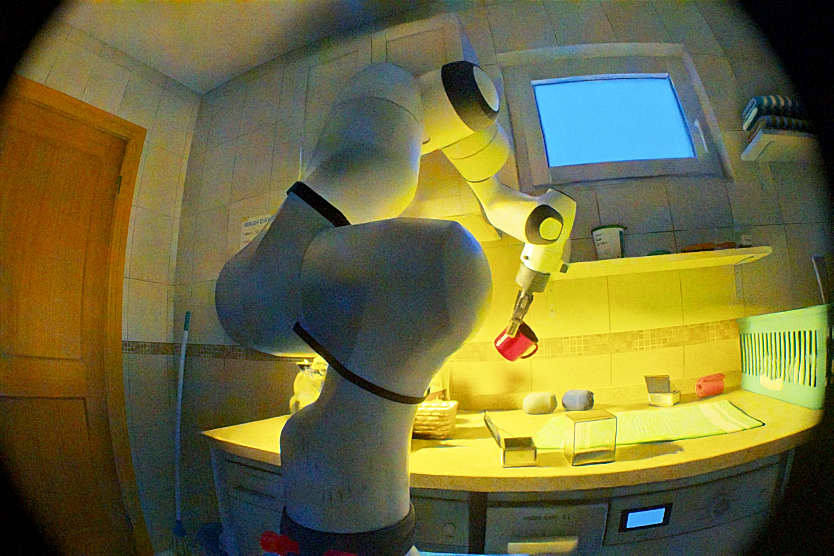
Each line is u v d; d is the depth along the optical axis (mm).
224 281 344
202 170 1880
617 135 1227
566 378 1127
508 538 576
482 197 852
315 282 294
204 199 1835
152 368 1662
